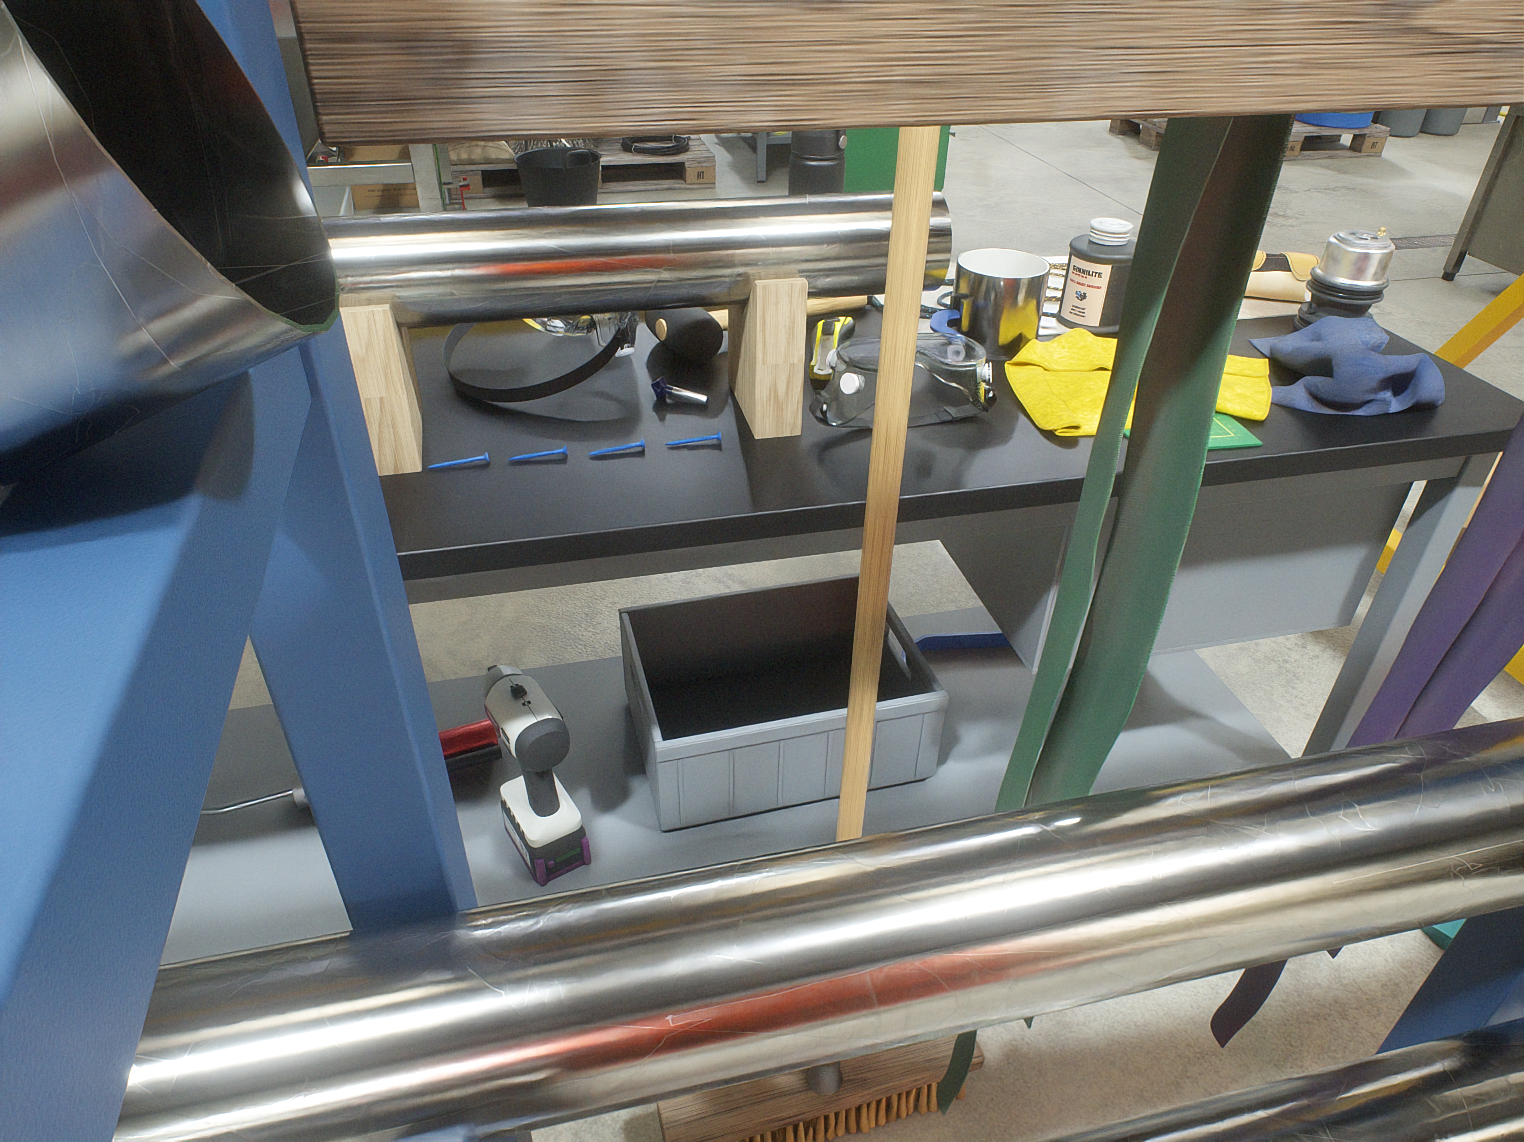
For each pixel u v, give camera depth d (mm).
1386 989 1435
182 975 435
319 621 386
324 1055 412
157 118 229
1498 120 6288
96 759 153
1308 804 521
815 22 363
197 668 199
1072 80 397
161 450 227
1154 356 567
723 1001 443
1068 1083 1316
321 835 448
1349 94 428
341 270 878
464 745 1449
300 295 226
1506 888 532
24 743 153
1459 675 812
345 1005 423
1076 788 770
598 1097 439
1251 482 1097
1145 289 516
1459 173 5244
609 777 1466
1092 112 406
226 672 216
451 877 487
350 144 351
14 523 202
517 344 1229
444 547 872
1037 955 472
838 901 468
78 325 165
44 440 187
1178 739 1550
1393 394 1131
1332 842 509
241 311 176
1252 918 496
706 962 447
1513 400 1152
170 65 225
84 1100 137
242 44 279
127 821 160
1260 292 1378
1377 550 1277
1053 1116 1281
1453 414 1119
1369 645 1326
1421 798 528
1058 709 726
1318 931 509
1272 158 488
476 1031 424
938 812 1423
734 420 1076
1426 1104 780
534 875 1310
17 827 140
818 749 1362
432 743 479
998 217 4456
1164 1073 1329
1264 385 1161
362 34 333
